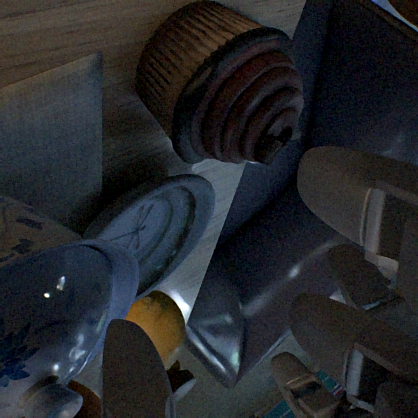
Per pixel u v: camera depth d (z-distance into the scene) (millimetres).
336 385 7709
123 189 303
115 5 217
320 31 1196
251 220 1554
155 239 343
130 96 257
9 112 217
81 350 195
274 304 1501
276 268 1495
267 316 1503
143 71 244
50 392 181
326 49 1236
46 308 174
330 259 353
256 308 1495
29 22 197
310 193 179
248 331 1503
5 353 169
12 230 178
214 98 228
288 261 1499
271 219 1529
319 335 198
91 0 208
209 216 338
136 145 285
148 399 132
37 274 172
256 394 6428
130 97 258
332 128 1320
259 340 1516
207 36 228
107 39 226
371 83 1176
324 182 172
